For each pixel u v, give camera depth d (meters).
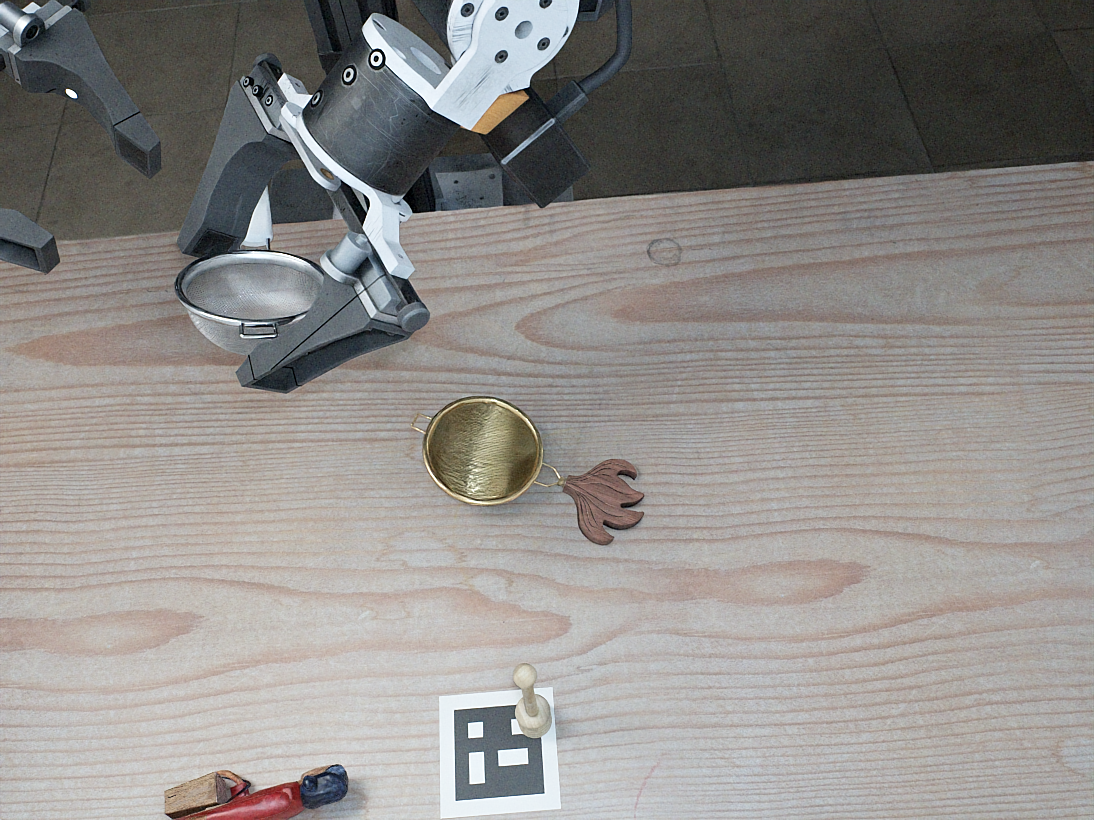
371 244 0.403
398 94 0.383
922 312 0.706
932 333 0.696
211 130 1.885
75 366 0.714
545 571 0.616
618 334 0.707
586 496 0.624
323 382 0.697
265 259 0.491
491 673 0.584
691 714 0.567
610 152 1.808
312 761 0.563
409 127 0.392
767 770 0.549
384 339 0.413
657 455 0.655
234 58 1.994
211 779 0.538
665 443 0.659
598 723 0.566
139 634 0.606
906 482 0.637
